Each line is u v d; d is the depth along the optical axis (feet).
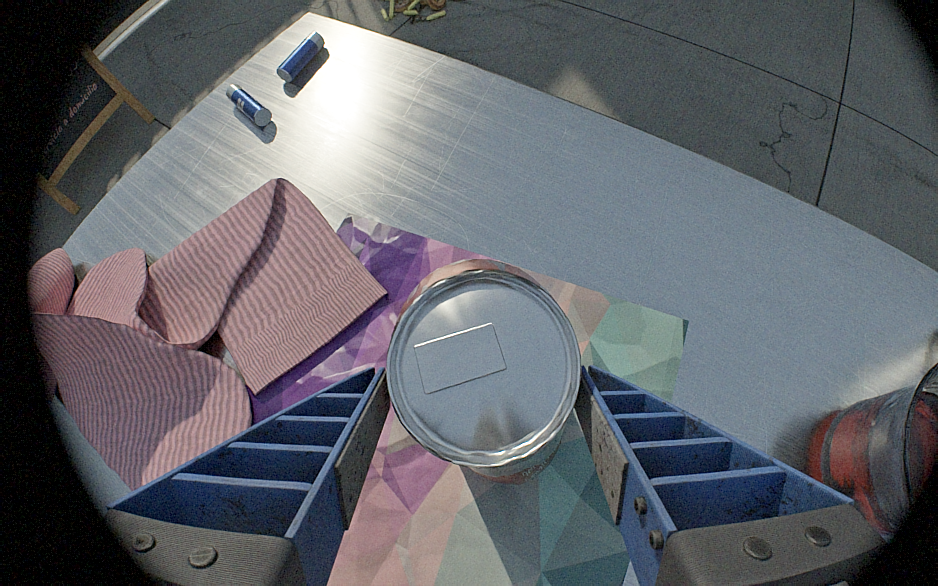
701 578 0.177
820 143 4.311
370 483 0.616
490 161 0.882
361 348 0.713
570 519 0.583
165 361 0.652
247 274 0.774
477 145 0.903
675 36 5.187
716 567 0.181
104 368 0.643
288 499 0.236
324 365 0.702
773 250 0.757
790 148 4.291
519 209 0.825
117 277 0.771
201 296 0.743
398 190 0.860
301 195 0.854
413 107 0.966
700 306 0.717
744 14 5.393
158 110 5.154
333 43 1.100
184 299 0.745
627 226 0.795
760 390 0.648
